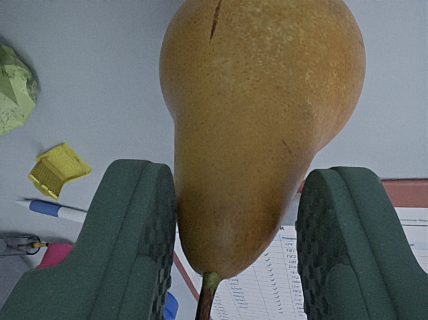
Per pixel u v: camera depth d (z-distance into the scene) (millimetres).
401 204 172
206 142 71
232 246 62
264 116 72
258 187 66
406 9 115
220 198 65
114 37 153
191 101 81
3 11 159
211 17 84
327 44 81
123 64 162
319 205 53
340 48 83
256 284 272
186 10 90
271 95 74
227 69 78
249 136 70
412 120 143
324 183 53
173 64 92
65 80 179
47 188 207
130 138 197
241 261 64
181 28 90
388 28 121
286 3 80
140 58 157
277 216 69
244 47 79
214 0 85
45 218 300
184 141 76
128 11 143
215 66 80
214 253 62
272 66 77
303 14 80
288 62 78
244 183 66
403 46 124
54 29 159
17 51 174
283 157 71
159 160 204
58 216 270
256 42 79
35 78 184
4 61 163
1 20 163
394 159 159
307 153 79
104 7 144
